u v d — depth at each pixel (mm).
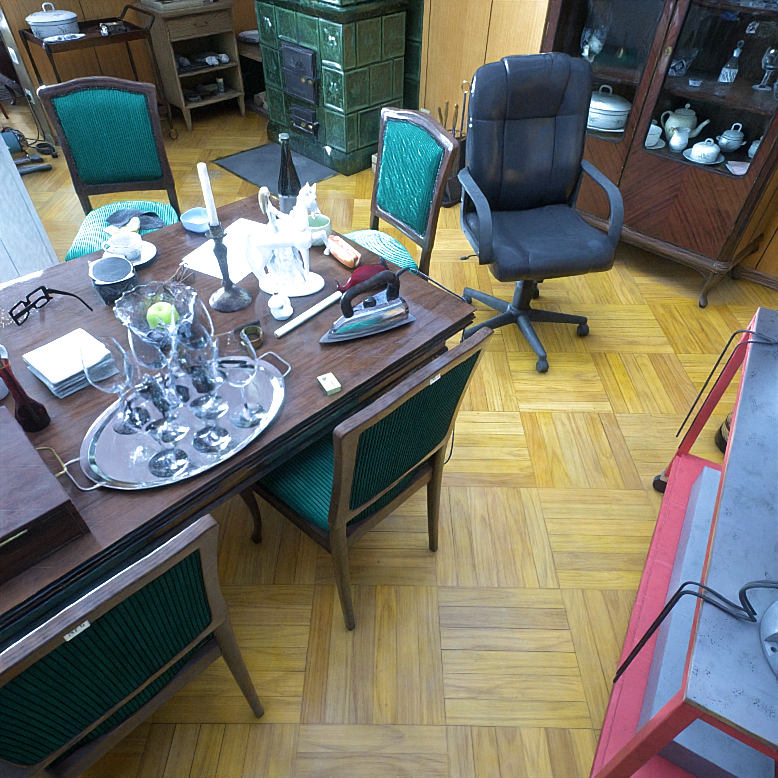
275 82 4119
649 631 1085
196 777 1443
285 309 1515
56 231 3394
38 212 3556
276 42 3900
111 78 2371
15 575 993
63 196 3718
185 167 4076
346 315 1432
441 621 1727
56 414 1271
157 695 1181
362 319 1449
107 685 952
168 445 1204
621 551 1906
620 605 1772
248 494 1717
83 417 1265
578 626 1723
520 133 2384
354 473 1186
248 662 1638
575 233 2383
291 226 1489
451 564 1862
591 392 2455
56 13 3758
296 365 1398
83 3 4014
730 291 3016
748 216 2567
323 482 1482
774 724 822
